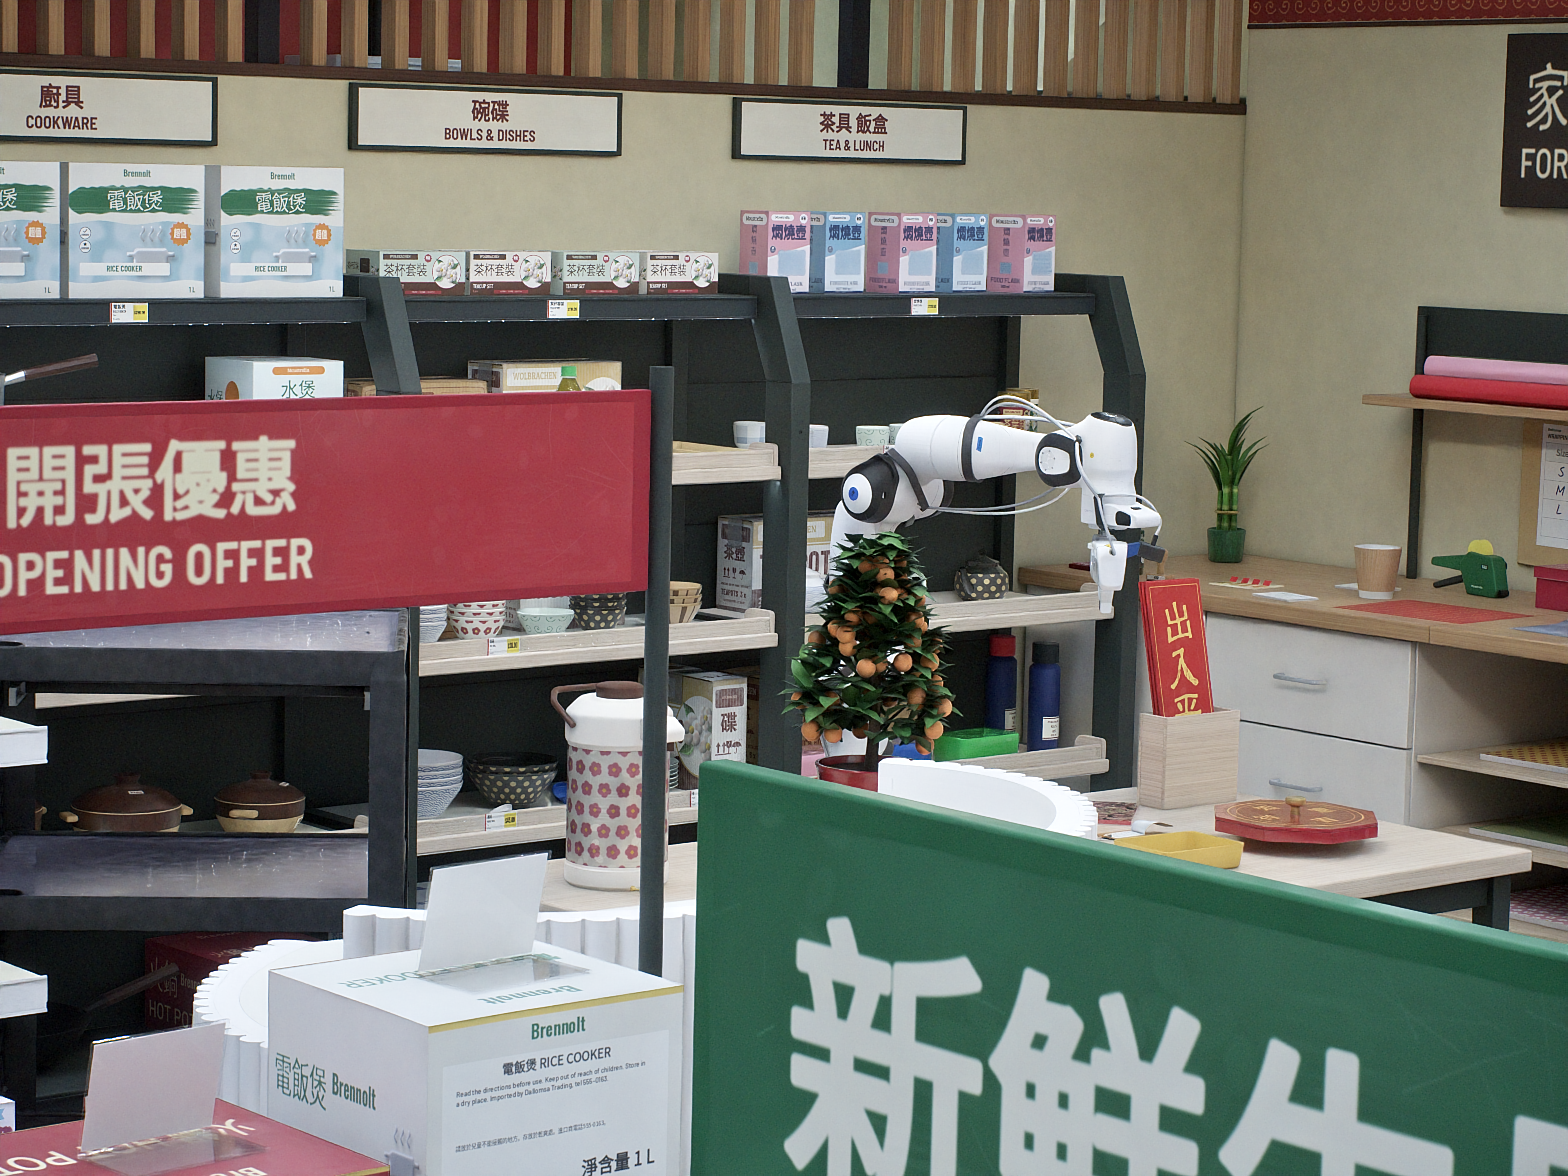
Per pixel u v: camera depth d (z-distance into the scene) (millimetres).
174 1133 3105
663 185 7695
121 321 6539
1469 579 8099
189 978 6910
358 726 7323
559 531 3222
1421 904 5897
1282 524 8762
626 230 7646
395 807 5587
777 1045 1090
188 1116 3087
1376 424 8518
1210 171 8728
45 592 2907
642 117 7642
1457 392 8082
